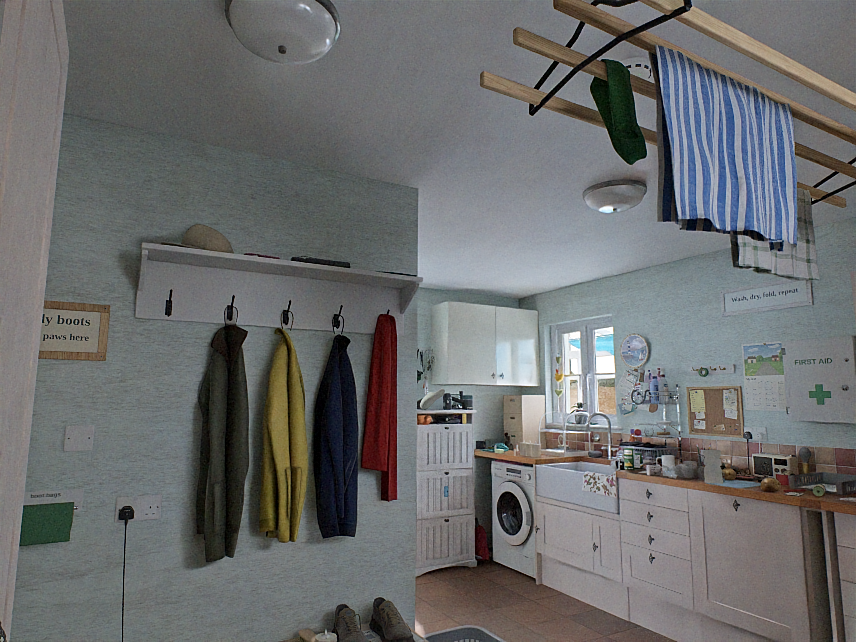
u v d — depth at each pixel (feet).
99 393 6.423
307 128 6.932
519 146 7.391
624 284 14.656
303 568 7.313
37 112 3.070
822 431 10.333
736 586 9.493
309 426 7.574
